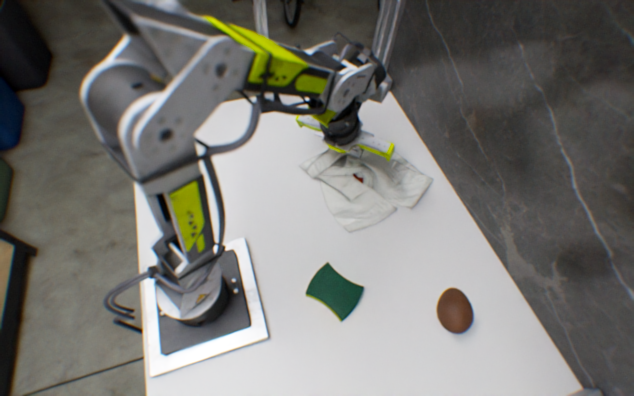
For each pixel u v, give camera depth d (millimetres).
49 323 1216
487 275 621
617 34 364
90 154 1630
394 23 755
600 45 383
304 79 326
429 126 750
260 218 663
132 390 1117
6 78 1755
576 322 508
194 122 251
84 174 1567
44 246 1371
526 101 494
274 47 310
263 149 758
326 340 549
